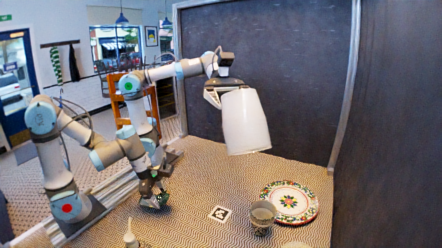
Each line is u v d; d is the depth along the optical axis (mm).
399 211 177
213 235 527
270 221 472
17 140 2334
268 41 768
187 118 1162
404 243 143
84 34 3214
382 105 321
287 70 777
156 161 817
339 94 693
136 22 4361
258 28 769
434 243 90
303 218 542
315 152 835
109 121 3412
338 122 732
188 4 844
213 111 1040
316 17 634
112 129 3039
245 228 550
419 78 179
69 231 441
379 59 364
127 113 3842
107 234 496
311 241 477
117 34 4028
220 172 838
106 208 562
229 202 663
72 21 2884
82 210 502
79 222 484
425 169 144
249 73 866
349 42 604
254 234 522
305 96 775
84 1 2969
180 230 543
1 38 1760
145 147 659
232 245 492
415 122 187
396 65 261
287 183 715
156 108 2525
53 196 349
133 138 512
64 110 3161
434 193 120
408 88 215
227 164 896
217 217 597
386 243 180
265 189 689
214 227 557
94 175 1826
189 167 876
